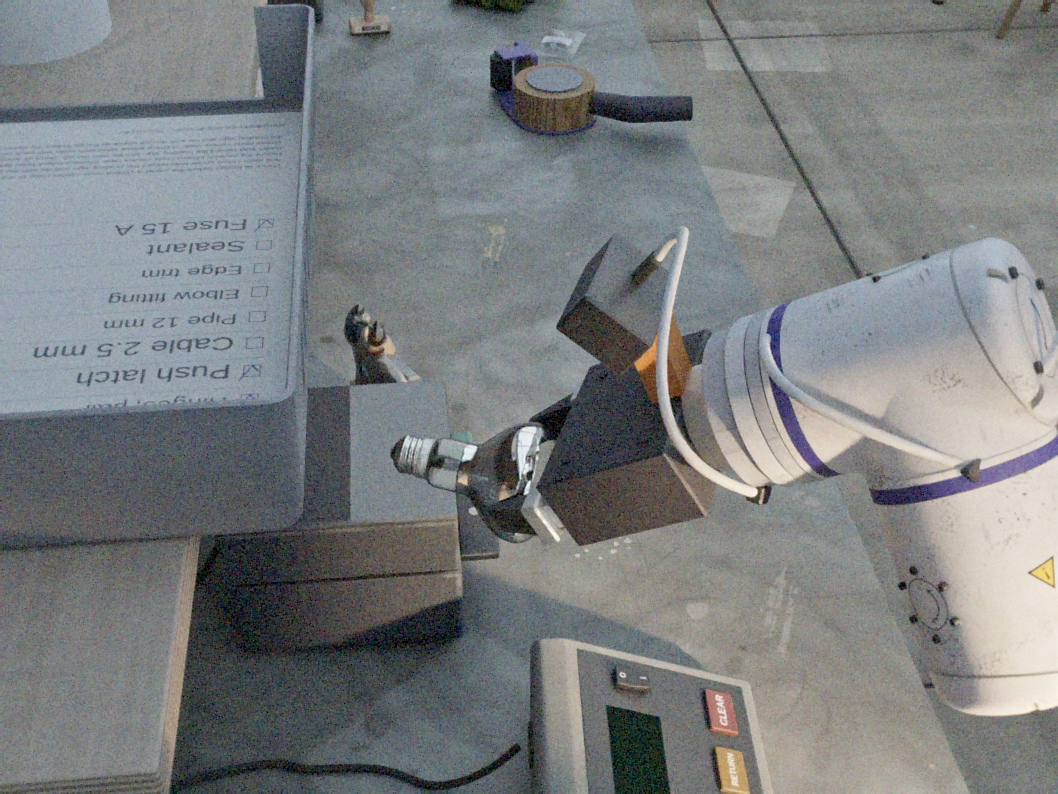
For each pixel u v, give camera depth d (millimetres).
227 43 774
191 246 587
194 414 416
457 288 1512
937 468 670
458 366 1397
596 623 1117
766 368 697
